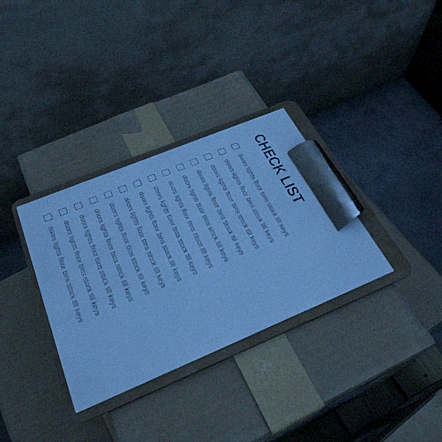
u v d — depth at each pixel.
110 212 0.485
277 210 0.479
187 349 0.418
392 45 1.219
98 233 0.474
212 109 0.552
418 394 0.767
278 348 0.421
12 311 0.699
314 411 0.398
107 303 0.440
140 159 0.516
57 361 0.418
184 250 0.462
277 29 0.996
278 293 0.439
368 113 1.313
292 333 0.427
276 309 0.432
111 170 0.511
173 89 1.003
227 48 0.977
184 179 0.500
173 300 0.439
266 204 0.483
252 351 0.420
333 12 1.028
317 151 0.495
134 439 0.392
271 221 0.474
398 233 0.734
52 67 0.830
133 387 0.405
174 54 0.928
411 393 0.850
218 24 0.916
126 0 0.790
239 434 0.392
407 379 0.862
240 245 0.463
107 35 0.827
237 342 0.420
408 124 1.290
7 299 0.708
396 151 1.251
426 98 1.321
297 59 1.101
